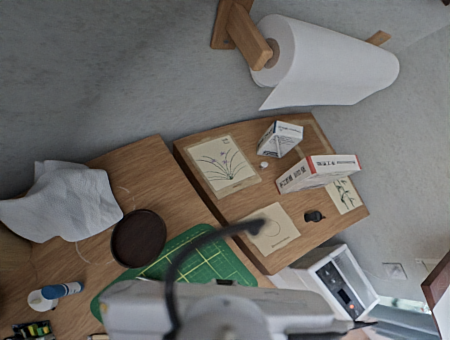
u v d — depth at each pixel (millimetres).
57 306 114
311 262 698
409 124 339
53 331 108
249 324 103
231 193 330
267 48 78
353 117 377
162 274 242
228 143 283
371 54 131
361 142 436
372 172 504
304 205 454
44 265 95
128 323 81
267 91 224
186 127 209
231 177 316
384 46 164
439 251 606
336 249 718
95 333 162
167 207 225
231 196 334
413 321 799
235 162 310
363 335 1710
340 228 543
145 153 163
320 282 692
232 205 340
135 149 148
